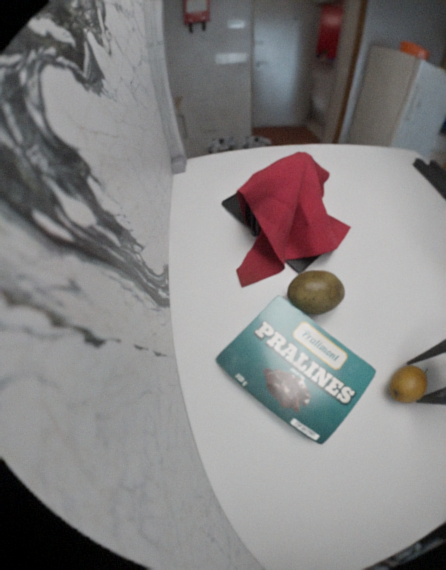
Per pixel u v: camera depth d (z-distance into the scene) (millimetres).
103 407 90
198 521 76
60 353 73
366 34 871
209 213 447
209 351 291
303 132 2676
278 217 328
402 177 591
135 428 112
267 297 346
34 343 53
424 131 1178
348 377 244
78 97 93
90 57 83
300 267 378
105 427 79
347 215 463
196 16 621
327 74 2547
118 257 188
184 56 898
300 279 298
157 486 81
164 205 406
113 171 188
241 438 218
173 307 326
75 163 113
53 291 83
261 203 324
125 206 219
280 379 244
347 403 223
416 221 473
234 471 184
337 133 1837
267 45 1644
